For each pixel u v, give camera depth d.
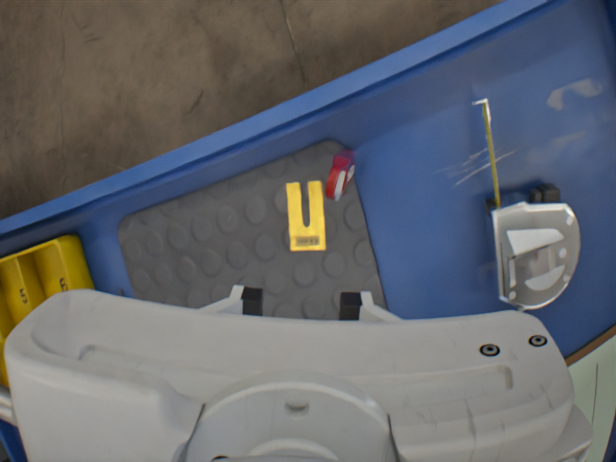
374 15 1.162
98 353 0.137
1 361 0.486
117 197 0.422
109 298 0.170
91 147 1.461
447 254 0.319
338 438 0.102
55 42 1.534
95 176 1.453
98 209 0.431
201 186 0.392
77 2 1.503
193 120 1.331
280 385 0.104
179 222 0.395
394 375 0.126
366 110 0.346
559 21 0.293
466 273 0.312
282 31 1.247
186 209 0.393
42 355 0.111
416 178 0.331
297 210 0.358
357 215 0.343
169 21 1.370
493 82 0.312
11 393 0.112
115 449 0.101
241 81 1.284
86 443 0.102
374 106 0.344
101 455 0.102
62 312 0.151
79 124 1.482
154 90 1.381
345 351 0.142
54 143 1.523
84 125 1.474
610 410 0.235
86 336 0.141
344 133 0.352
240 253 0.375
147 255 0.406
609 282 0.263
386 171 0.339
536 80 0.300
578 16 0.287
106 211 0.427
